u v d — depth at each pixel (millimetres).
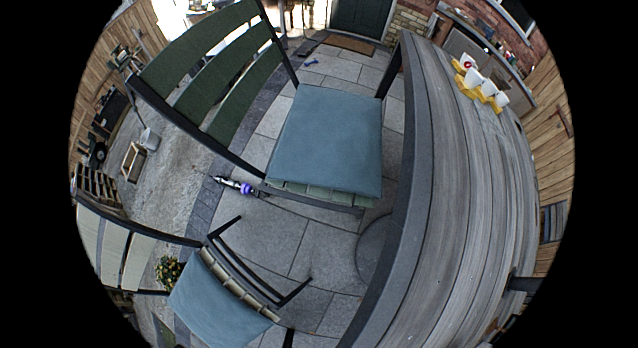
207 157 921
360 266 674
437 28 891
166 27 330
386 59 1490
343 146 425
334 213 835
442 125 194
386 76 588
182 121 188
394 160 978
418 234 133
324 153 415
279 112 1083
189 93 190
